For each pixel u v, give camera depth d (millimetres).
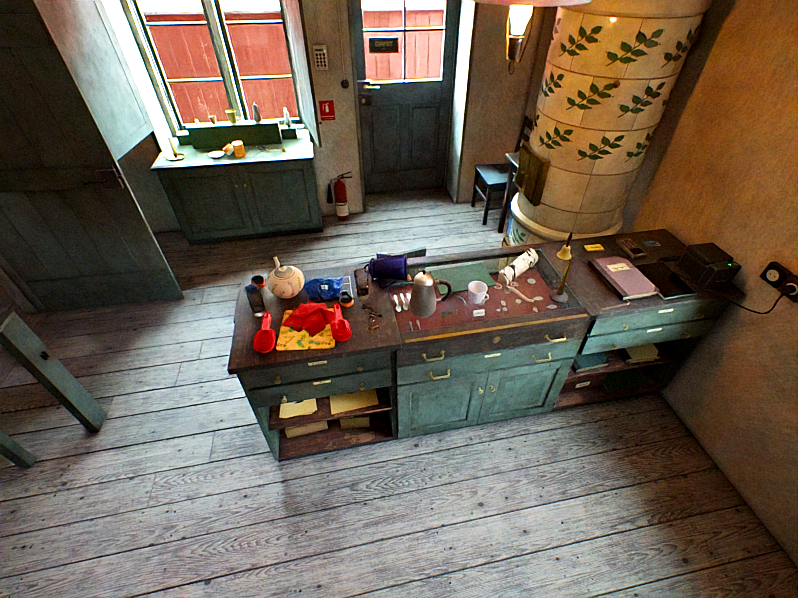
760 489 1973
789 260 1716
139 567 1833
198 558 1858
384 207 4219
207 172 3239
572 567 1840
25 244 2652
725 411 2102
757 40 1736
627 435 2321
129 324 2949
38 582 1793
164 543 1912
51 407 2439
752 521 1992
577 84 1919
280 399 1755
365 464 2185
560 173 2189
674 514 2011
